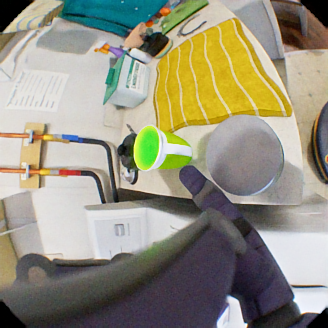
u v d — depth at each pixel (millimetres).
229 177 104
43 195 323
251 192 88
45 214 318
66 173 335
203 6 198
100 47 325
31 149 274
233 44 173
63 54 322
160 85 355
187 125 276
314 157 444
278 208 225
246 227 58
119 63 342
